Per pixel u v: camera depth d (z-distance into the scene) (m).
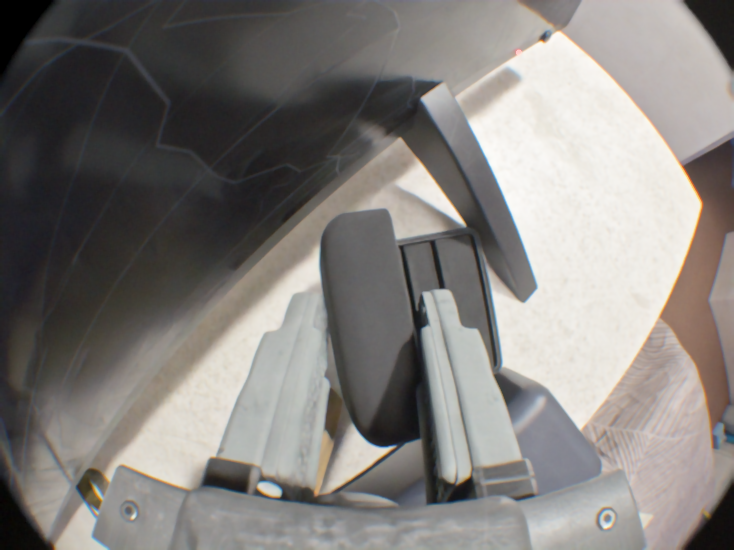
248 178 0.082
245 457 0.053
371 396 0.098
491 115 0.205
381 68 0.080
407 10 0.061
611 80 0.206
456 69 0.112
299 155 0.092
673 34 0.374
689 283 1.079
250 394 0.069
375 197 0.203
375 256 0.103
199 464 0.190
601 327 0.187
